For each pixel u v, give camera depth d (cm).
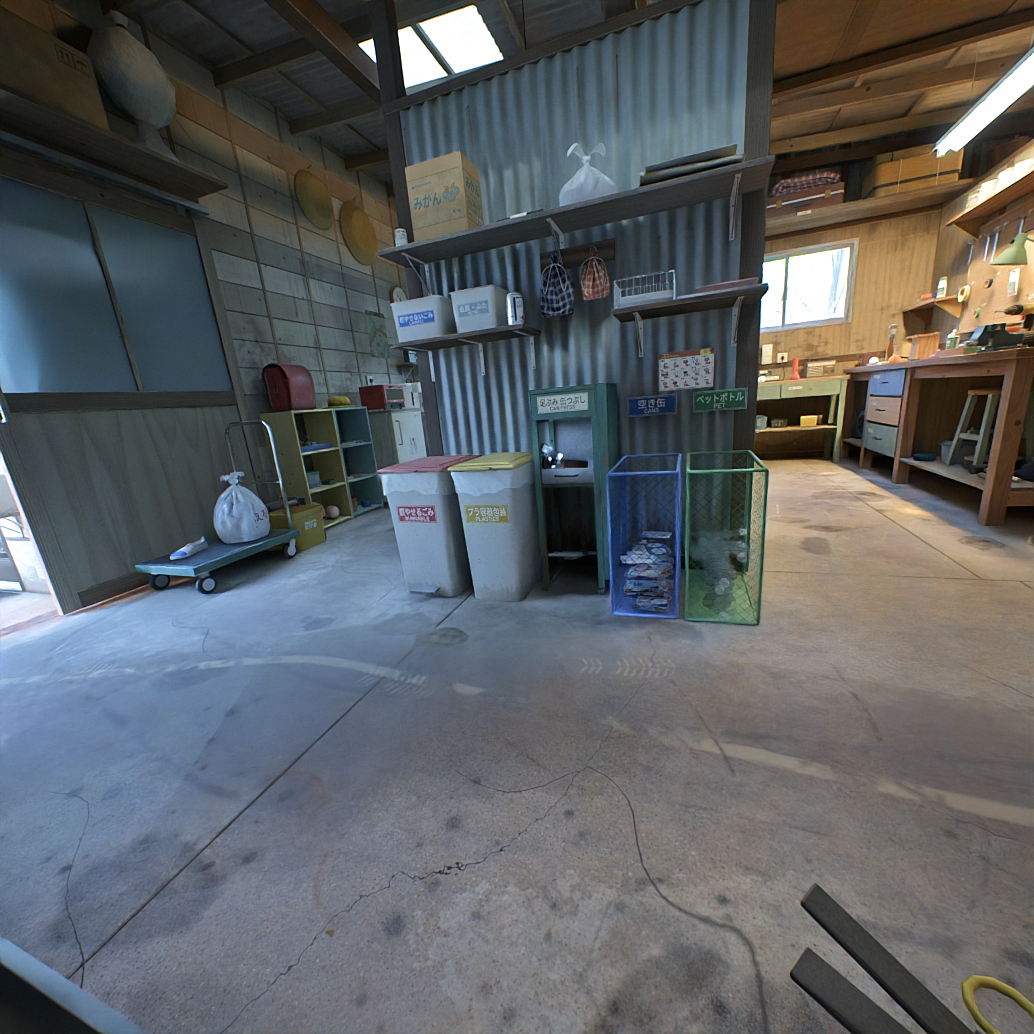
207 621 199.2
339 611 197.1
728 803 90.4
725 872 77.7
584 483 182.3
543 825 89.3
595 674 136.0
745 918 70.7
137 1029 21.7
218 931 75.7
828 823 84.5
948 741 100.4
